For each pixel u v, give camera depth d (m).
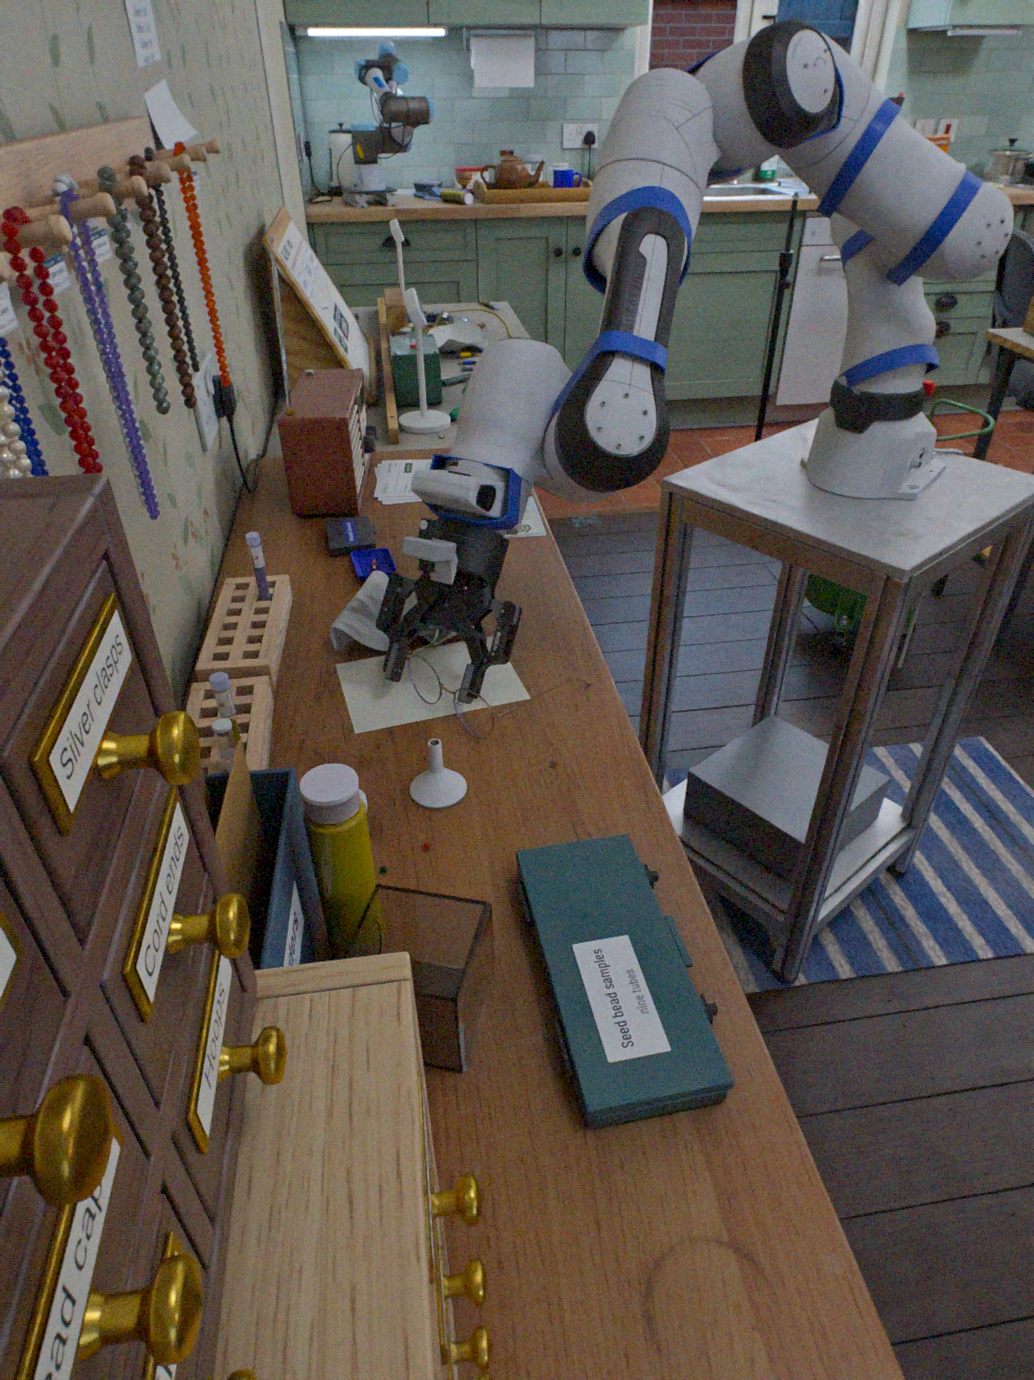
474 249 3.308
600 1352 0.432
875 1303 1.141
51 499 0.174
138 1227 0.167
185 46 1.226
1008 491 1.238
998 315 2.851
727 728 2.137
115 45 0.870
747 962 1.571
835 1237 0.474
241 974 0.269
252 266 1.685
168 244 0.841
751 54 0.811
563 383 0.837
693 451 3.683
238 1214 0.231
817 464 1.256
